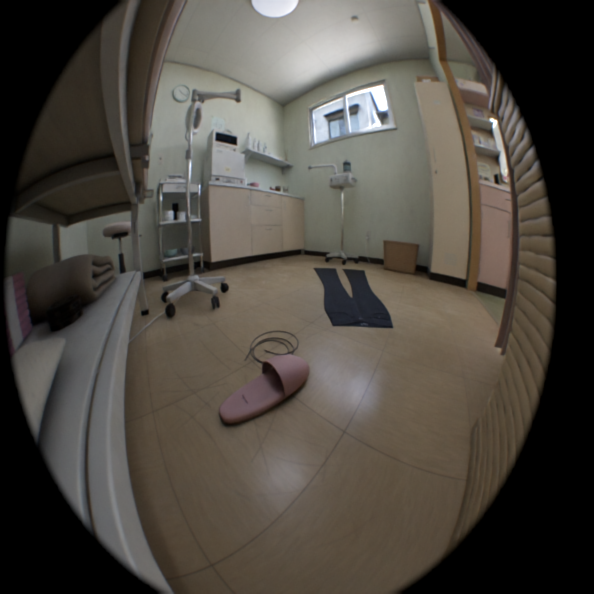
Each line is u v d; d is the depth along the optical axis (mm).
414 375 335
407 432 209
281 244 2402
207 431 256
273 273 1530
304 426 277
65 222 339
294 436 259
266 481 183
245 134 2137
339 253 2018
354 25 725
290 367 361
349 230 2168
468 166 654
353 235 2137
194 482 160
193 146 1652
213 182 1547
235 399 318
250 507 142
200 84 1447
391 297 876
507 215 395
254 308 819
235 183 1791
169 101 1251
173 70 1108
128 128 199
